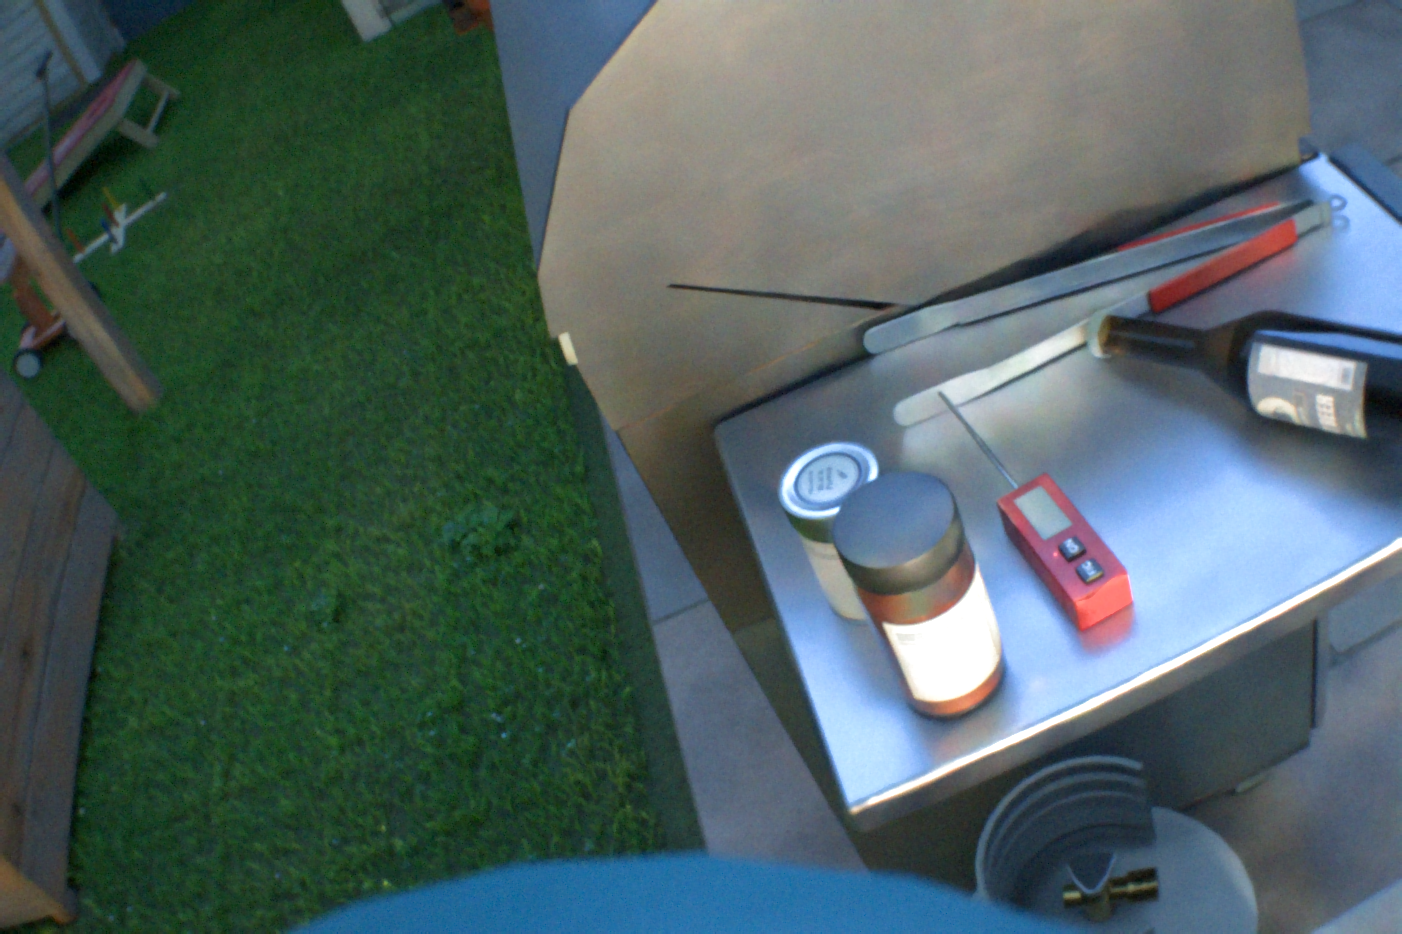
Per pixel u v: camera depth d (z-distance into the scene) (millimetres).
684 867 88
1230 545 657
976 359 835
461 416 2658
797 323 856
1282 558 637
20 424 2549
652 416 878
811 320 857
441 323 2917
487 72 3975
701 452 905
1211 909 1101
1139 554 677
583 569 2197
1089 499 717
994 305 855
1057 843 1186
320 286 3342
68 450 3269
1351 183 820
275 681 2253
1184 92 790
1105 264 834
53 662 2337
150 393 3229
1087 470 733
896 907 79
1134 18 749
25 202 2834
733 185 768
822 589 722
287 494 2710
